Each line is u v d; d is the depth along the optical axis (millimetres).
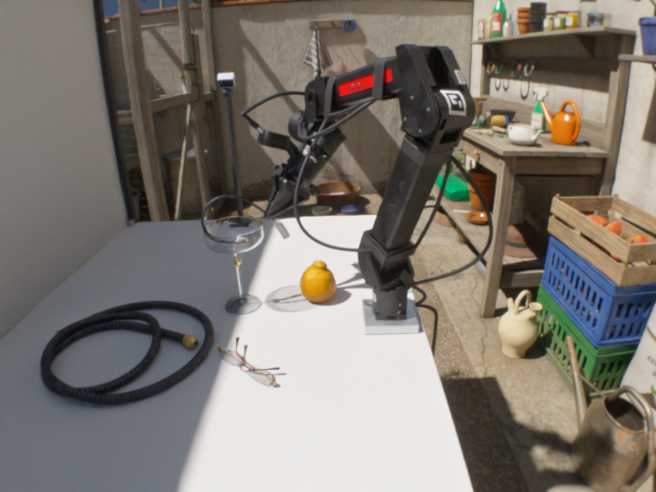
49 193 850
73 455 459
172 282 883
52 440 478
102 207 1078
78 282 891
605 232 1312
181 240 1101
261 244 1058
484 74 3130
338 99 646
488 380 1622
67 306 794
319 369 617
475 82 3489
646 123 1489
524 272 1957
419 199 595
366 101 568
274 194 749
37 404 537
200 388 582
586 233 1425
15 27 698
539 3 2052
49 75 826
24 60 738
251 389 580
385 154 3874
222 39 3435
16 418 508
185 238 1113
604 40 1692
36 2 750
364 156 3879
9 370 603
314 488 430
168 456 469
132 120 2094
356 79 599
